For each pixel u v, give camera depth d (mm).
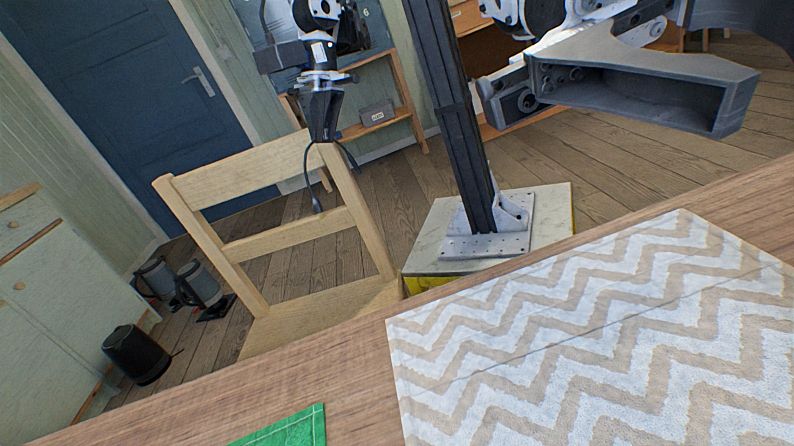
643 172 1621
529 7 237
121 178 2757
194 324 1871
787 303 245
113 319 1731
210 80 2533
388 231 1960
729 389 217
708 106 149
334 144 705
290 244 828
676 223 335
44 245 1549
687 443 203
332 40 557
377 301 830
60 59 2358
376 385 306
